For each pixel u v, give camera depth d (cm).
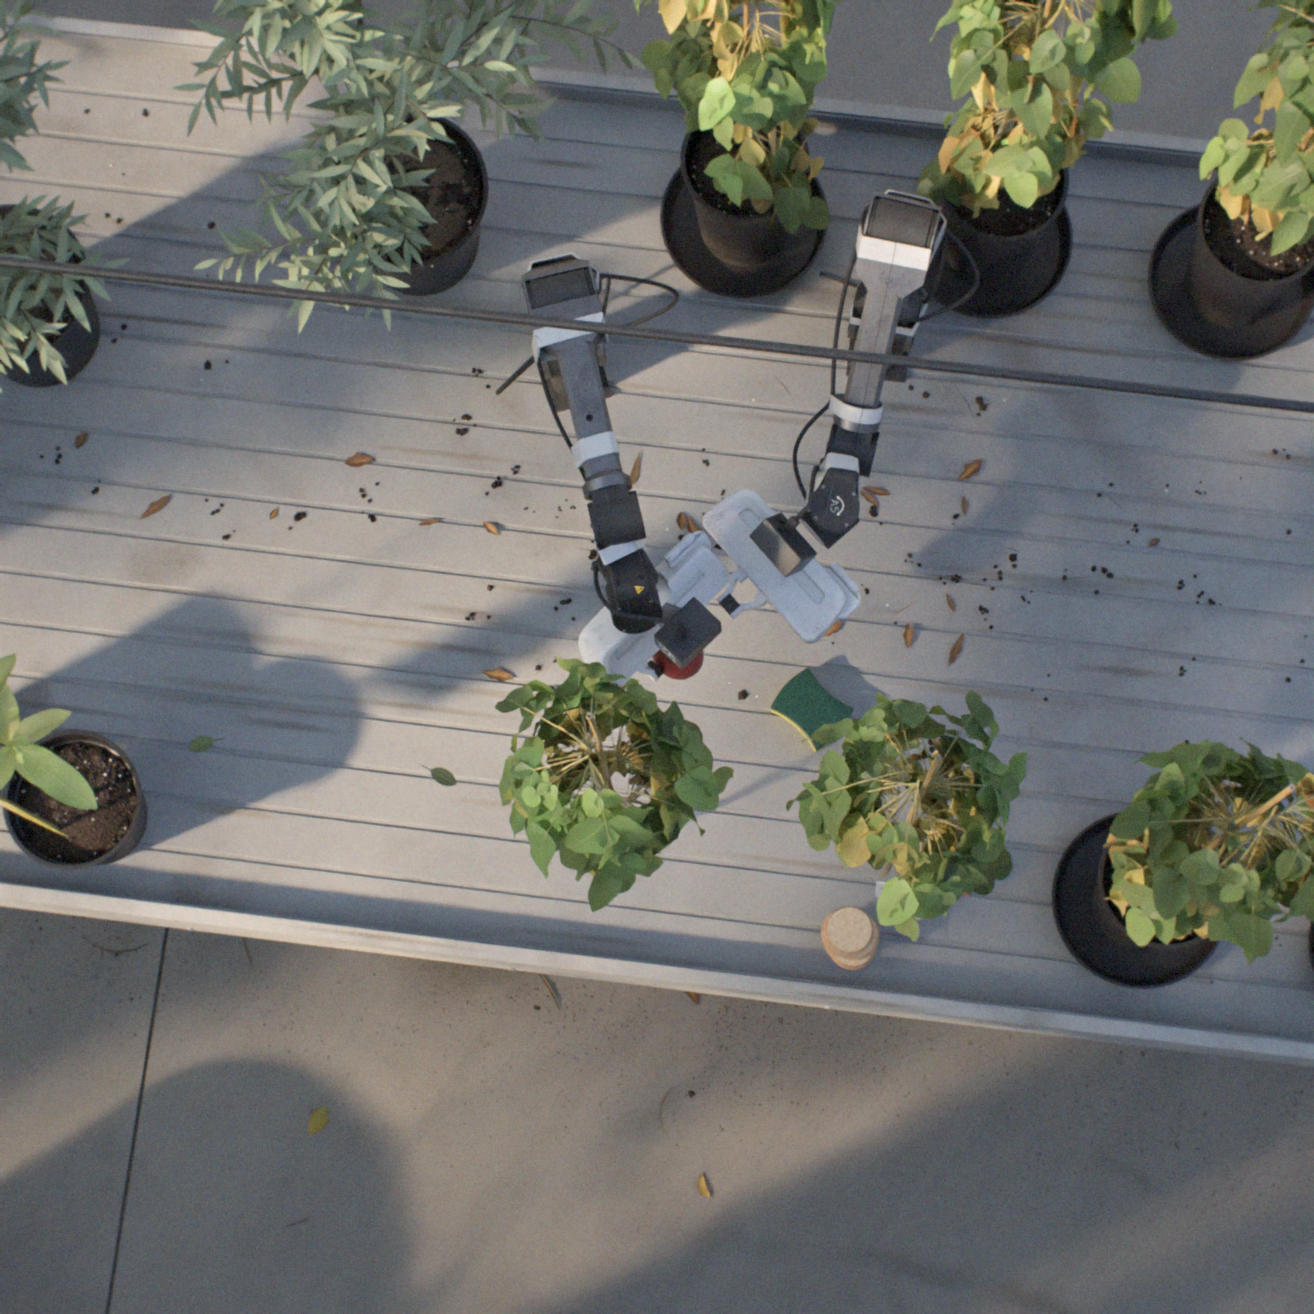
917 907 272.3
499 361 349.9
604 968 329.0
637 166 355.0
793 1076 404.9
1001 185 313.2
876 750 260.3
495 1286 399.3
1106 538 343.5
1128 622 341.2
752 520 319.7
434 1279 399.7
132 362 350.8
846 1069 404.9
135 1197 403.0
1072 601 341.9
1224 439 345.9
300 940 338.0
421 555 344.8
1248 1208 399.5
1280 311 348.8
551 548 344.6
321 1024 407.8
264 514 346.3
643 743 275.8
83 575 345.1
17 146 357.3
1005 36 289.2
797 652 341.2
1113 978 330.1
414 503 346.2
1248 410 347.0
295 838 337.6
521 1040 406.7
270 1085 406.1
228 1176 403.4
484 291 351.9
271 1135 404.5
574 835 256.5
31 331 302.5
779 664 340.9
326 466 347.4
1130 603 341.7
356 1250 400.8
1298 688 339.0
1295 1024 330.4
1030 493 344.9
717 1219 400.7
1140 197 352.8
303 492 346.8
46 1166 404.2
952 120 350.7
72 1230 402.2
